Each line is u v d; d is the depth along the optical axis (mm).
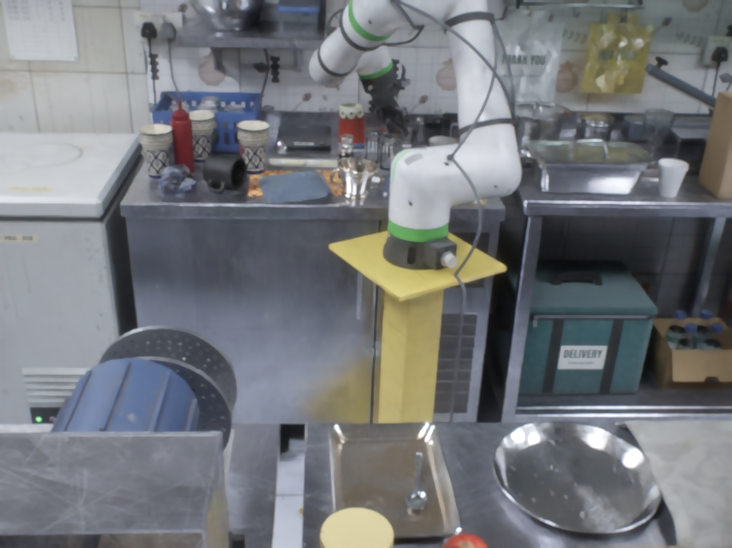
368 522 932
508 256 2985
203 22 2496
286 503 2342
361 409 2444
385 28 1818
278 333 2307
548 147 2235
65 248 2165
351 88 2671
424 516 1123
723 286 3090
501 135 1800
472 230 2196
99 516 682
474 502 1156
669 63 2686
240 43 2324
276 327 2298
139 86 2633
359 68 2256
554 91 2624
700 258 2977
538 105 2581
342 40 1965
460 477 1201
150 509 691
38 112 2655
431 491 1168
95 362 2332
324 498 1152
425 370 1980
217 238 2163
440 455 1217
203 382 1086
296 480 2429
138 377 940
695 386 2641
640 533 1113
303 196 2144
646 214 2173
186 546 846
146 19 2505
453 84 2682
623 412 2519
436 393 2434
